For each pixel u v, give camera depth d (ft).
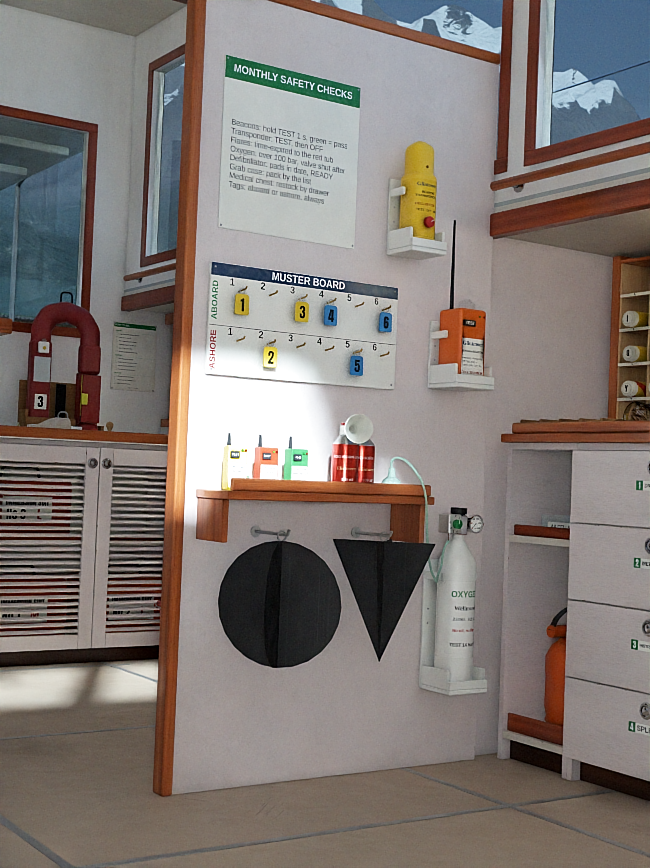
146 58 18.125
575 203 10.747
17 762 10.707
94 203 18.078
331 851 8.529
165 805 9.525
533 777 10.912
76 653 16.210
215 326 10.025
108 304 18.211
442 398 11.335
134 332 18.426
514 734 11.450
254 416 10.263
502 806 9.878
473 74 11.551
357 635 10.813
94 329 17.217
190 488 9.941
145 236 17.817
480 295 11.585
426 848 8.687
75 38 17.955
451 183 11.404
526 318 12.070
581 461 10.844
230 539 10.136
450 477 11.381
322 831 8.984
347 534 10.761
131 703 13.586
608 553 10.533
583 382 12.480
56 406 17.073
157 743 9.846
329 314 10.550
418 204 10.810
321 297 10.579
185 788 9.904
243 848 8.517
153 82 17.897
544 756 11.259
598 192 10.531
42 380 16.790
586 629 10.696
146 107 18.041
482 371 11.130
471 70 11.539
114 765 10.736
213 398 10.057
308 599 9.852
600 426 10.663
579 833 9.216
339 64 10.739
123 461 16.406
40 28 17.670
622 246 12.132
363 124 10.873
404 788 10.341
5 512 15.573
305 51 10.551
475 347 11.081
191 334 9.911
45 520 15.849
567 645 10.870
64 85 17.861
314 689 10.570
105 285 18.187
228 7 10.149
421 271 11.211
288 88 10.445
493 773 11.001
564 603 12.019
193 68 9.937
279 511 10.390
